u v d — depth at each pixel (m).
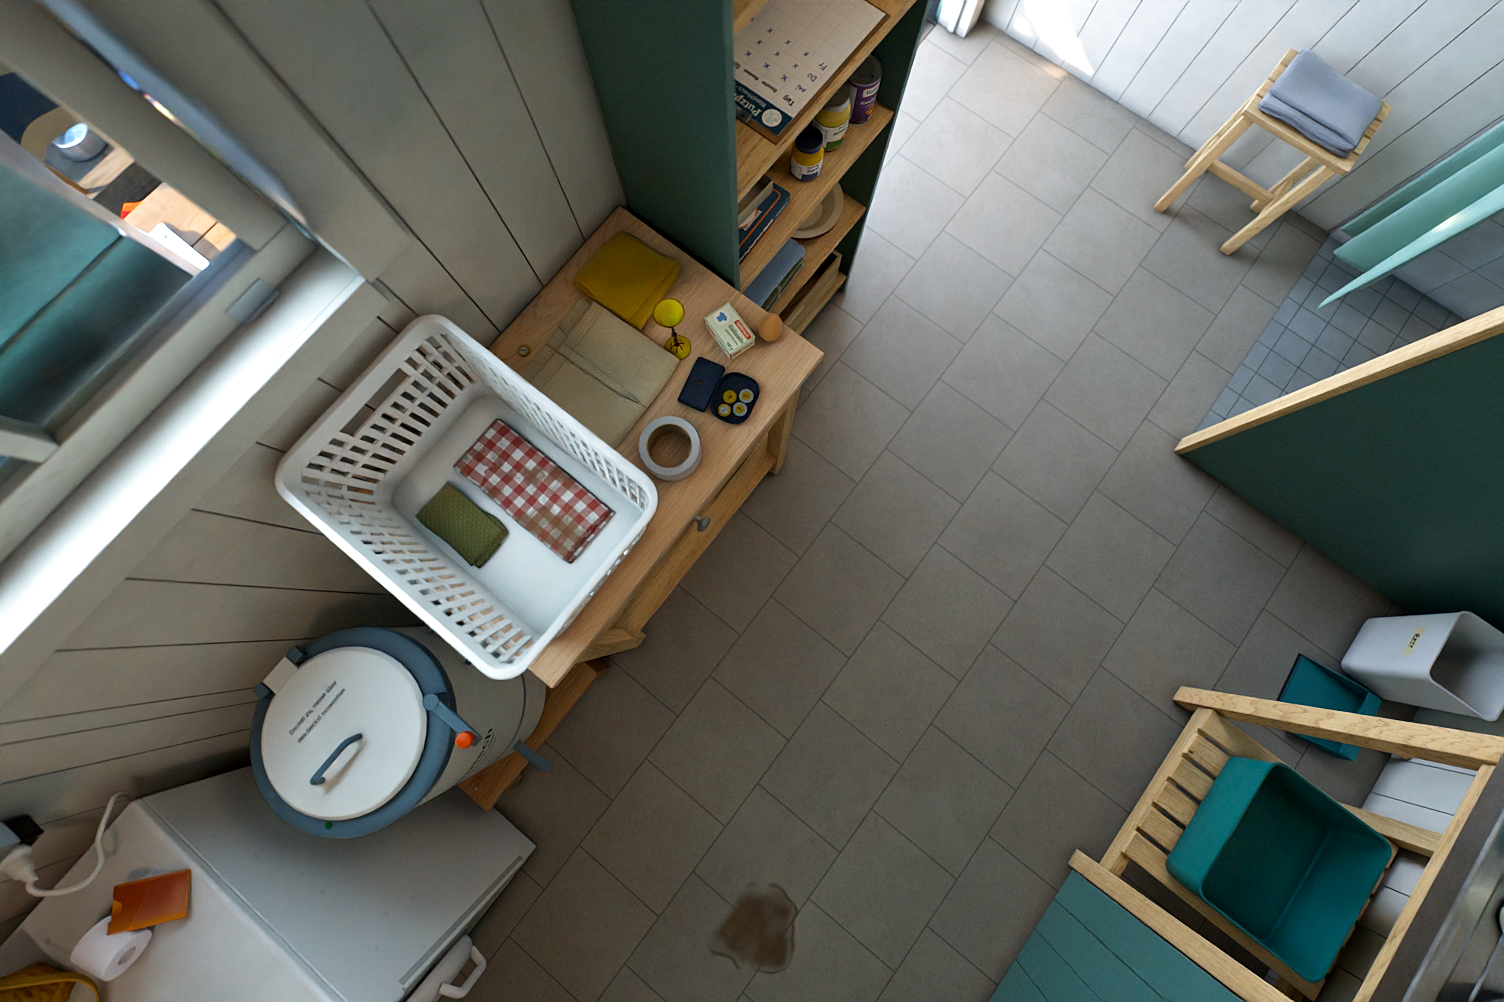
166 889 1.019
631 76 0.892
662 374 1.149
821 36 1.063
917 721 1.886
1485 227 1.875
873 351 2.108
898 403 2.073
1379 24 1.683
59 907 1.034
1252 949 1.615
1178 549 1.976
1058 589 1.956
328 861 1.244
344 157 0.732
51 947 1.023
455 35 0.748
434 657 1.161
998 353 2.103
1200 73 2.040
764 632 1.938
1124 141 2.251
